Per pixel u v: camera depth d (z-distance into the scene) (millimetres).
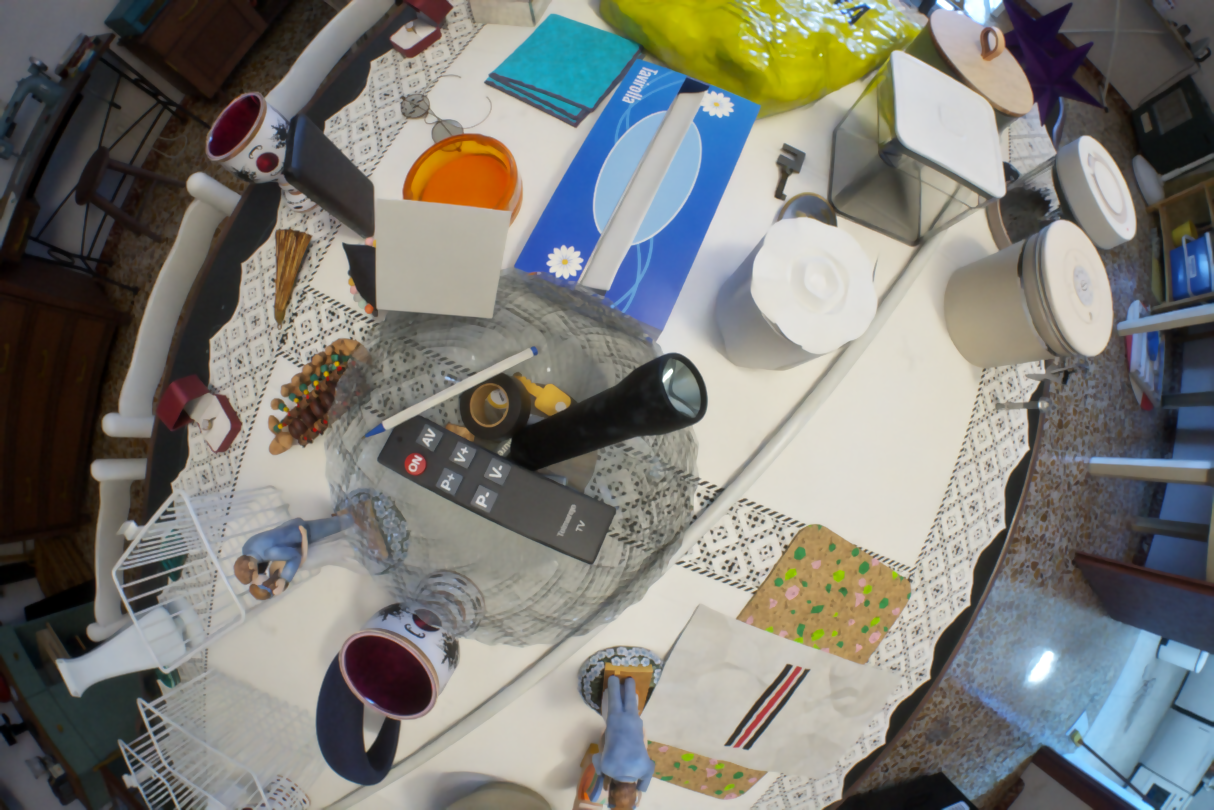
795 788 343
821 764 343
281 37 1322
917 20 426
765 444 379
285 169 254
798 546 367
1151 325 979
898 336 386
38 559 887
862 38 383
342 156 327
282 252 371
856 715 348
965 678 1086
